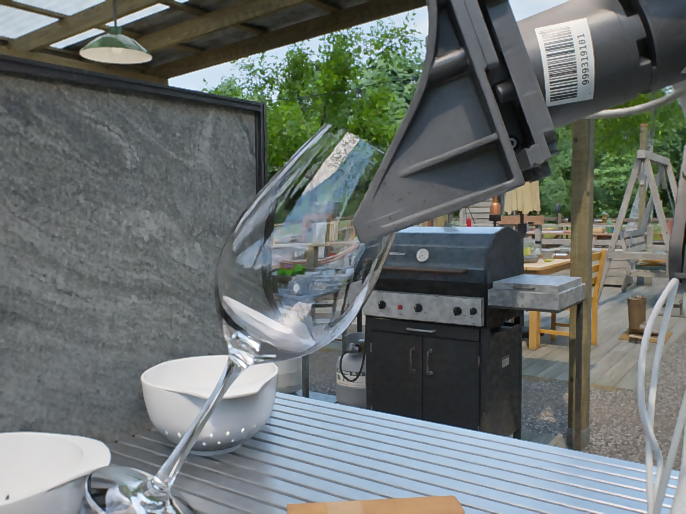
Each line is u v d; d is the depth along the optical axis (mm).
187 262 1335
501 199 15596
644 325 6308
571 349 3460
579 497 958
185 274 1332
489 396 3100
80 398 1145
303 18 4609
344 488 993
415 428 1259
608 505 935
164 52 5202
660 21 299
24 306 1056
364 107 26660
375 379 3412
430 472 1054
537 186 6419
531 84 299
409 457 1118
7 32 4511
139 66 5451
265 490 989
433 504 927
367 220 311
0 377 1028
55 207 1095
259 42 4796
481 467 1067
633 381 4738
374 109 26643
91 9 4010
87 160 1141
